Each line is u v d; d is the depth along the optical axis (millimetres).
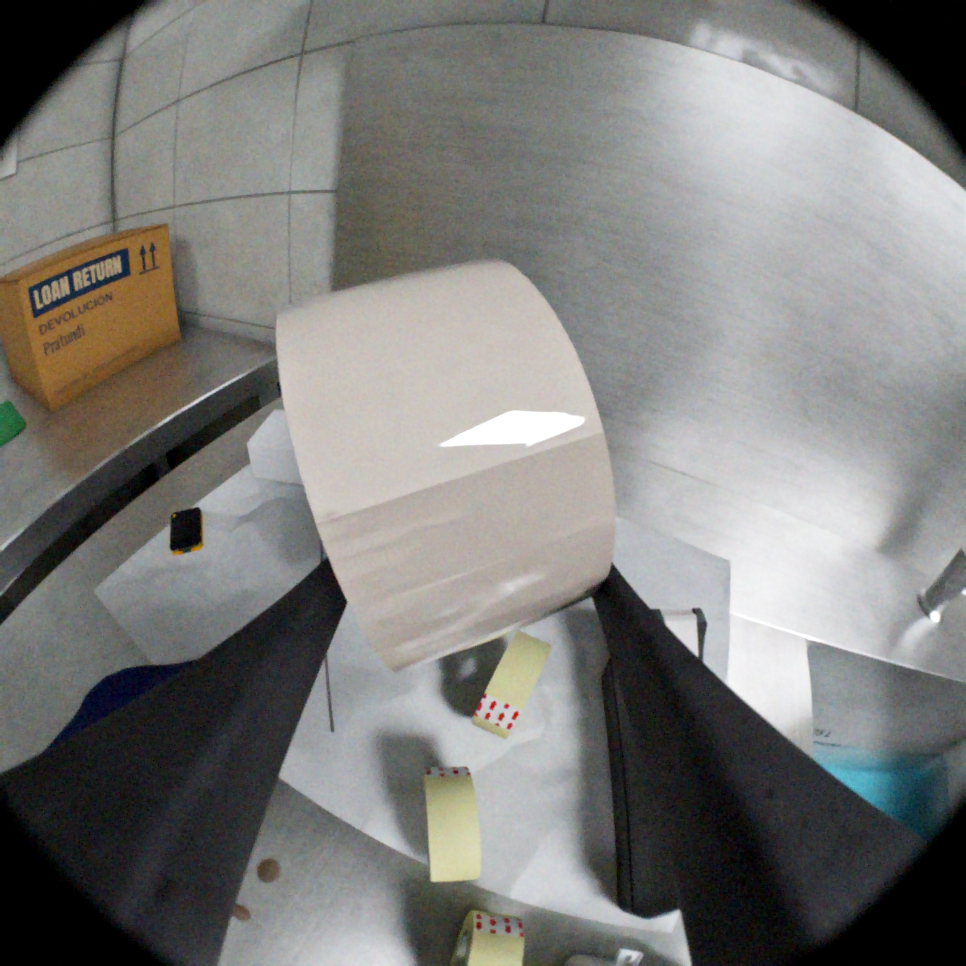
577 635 262
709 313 334
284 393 62
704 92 220
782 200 248
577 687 233
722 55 190
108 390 429
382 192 379
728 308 324
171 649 205
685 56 204
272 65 320
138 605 221
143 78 347
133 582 233
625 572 310
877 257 228
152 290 477
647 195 298
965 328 201
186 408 417
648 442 429
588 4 207
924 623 274
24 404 382
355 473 61
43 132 273
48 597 198
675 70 217
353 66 296
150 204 508
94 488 318
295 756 177
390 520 63
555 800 177
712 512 383
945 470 277
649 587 300
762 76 186
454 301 72
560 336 71
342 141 355
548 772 189
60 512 279
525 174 325
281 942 94
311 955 92
